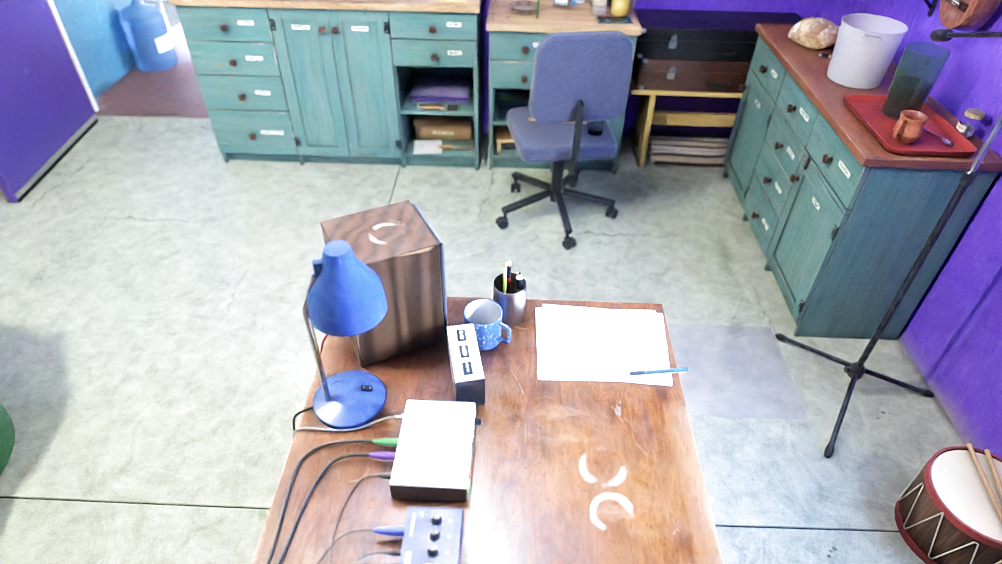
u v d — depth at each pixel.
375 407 1.219
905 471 2.007
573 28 2.825
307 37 2.905
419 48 2.916
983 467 1.774
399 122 3.186
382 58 2.952
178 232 2.895
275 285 2.630
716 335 2.455
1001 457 1.931
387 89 3.052
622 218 3.046
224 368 2.281
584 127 2.761
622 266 2.768
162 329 2.424
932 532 1.732
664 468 1.146
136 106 3.862
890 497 1.936
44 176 3.225
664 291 2.647
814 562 1.777
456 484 1.064
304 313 1.066
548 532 1.049
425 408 1.183
